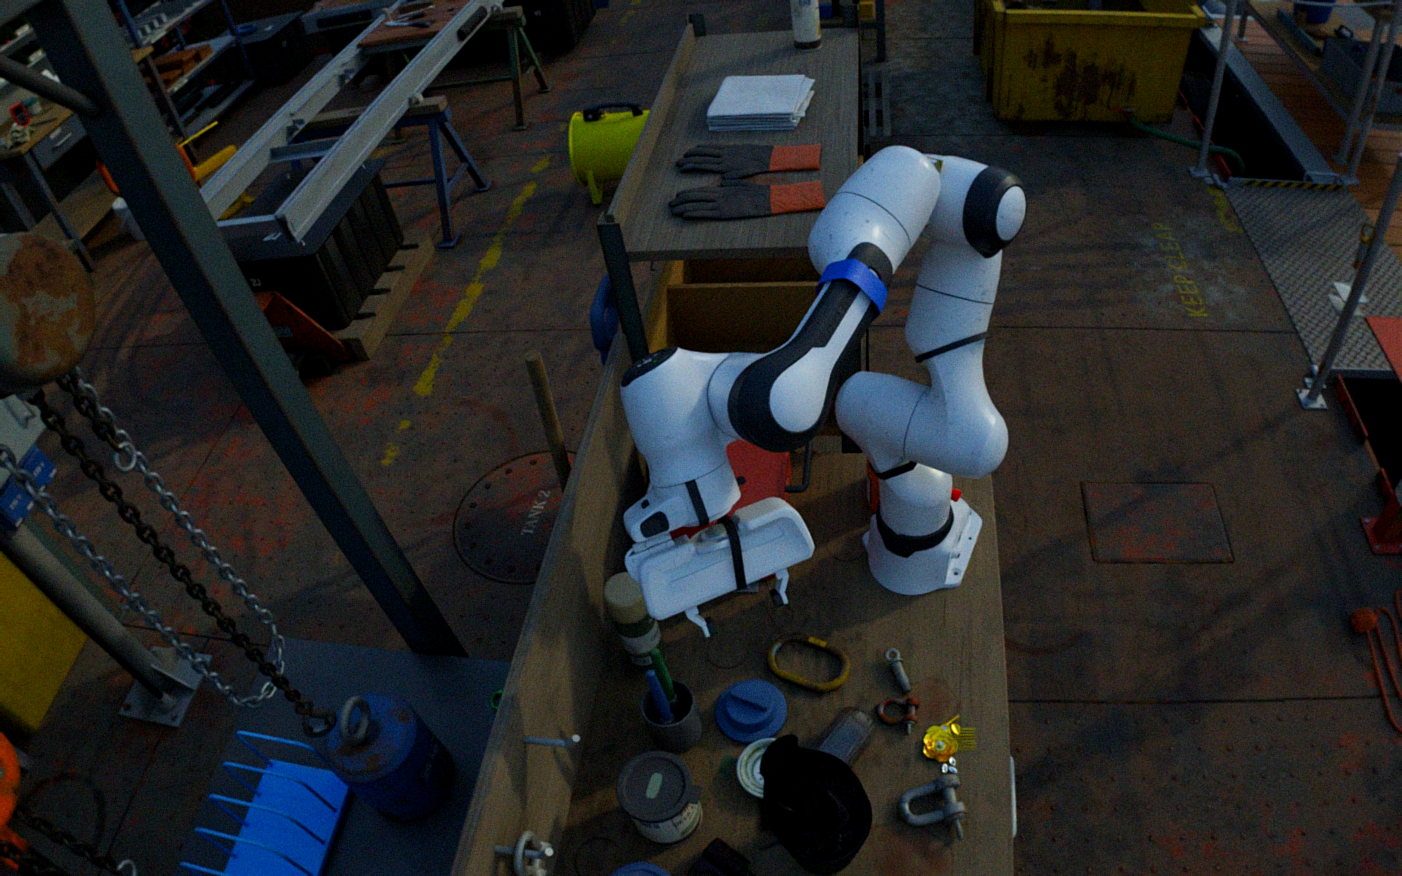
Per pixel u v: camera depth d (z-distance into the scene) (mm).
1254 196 3552
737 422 902
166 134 881
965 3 5441
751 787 1254
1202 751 1988
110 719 2483
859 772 1260
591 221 4046
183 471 3257
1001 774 1221
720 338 1933
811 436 912
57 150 4265
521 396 3264
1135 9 4086
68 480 3334
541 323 3554
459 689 1496
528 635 1152
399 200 4502
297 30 6272
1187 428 2712
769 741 1293
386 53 4828
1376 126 3499
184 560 2922
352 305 3543
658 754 1198
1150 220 3518
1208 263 3275
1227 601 2262
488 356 3456
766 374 881
